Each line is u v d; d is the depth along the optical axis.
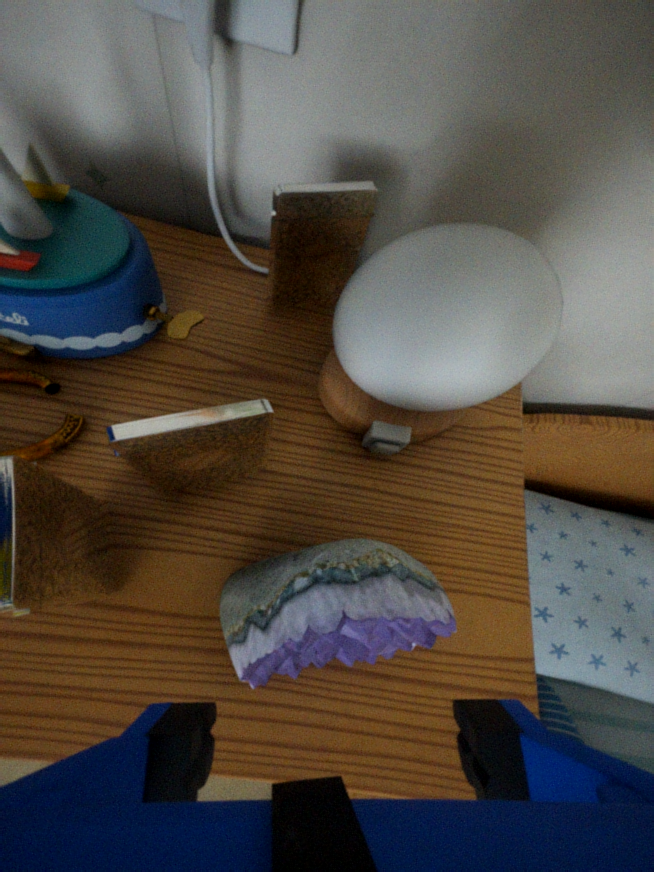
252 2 0.220
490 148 0.272
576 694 0.637
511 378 0.199
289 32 0.229
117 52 0.256
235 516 0.241
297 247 0.271
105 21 0.244
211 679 0.203
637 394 0.507
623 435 0.528
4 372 0.247
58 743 0.184
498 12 0.217
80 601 0.169
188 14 0.208
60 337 0.245
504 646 0.234
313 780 0.058
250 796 0.776
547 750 0.079
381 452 0.266
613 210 0.300
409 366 0.188
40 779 0.072
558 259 0.341
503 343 0.178
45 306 0.220
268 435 0.194
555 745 0.079
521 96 0.246
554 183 0.287
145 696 0.196
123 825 0.052
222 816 0.053
